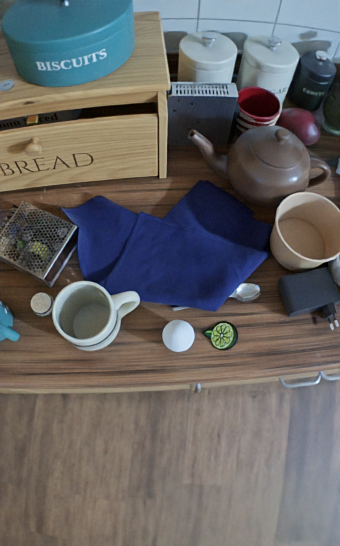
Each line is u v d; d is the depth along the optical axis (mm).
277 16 578
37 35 384
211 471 1285
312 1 536
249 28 610
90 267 567
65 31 385
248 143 532
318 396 1380
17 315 545
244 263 553
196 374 523
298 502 1239
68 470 1272
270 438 1327
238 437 1329
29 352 527
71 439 1313
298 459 1298
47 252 559
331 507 1227
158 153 577
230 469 1287
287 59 563
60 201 610
